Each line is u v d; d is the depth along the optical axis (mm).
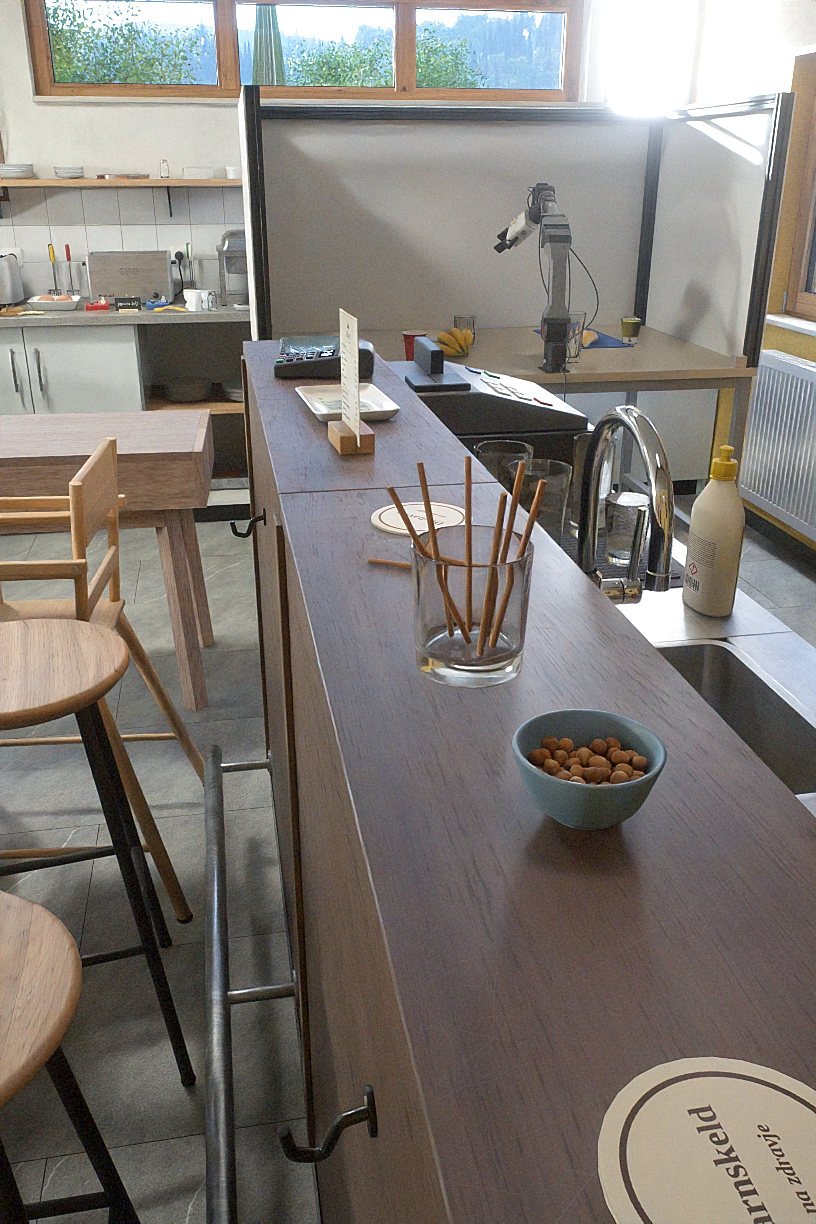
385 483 1119
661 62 4540
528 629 764
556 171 3906
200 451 2612
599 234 4025
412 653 726
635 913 473
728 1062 391
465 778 577
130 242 4490
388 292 3981
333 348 1924
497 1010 418
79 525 1838
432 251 3947
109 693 3011
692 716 643
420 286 3991
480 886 490
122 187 4400
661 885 491
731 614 1305
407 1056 405
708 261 3573
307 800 1015
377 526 980
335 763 633
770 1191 341
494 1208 338
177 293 4607
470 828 533
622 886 490
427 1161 372
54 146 4303
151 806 2477
